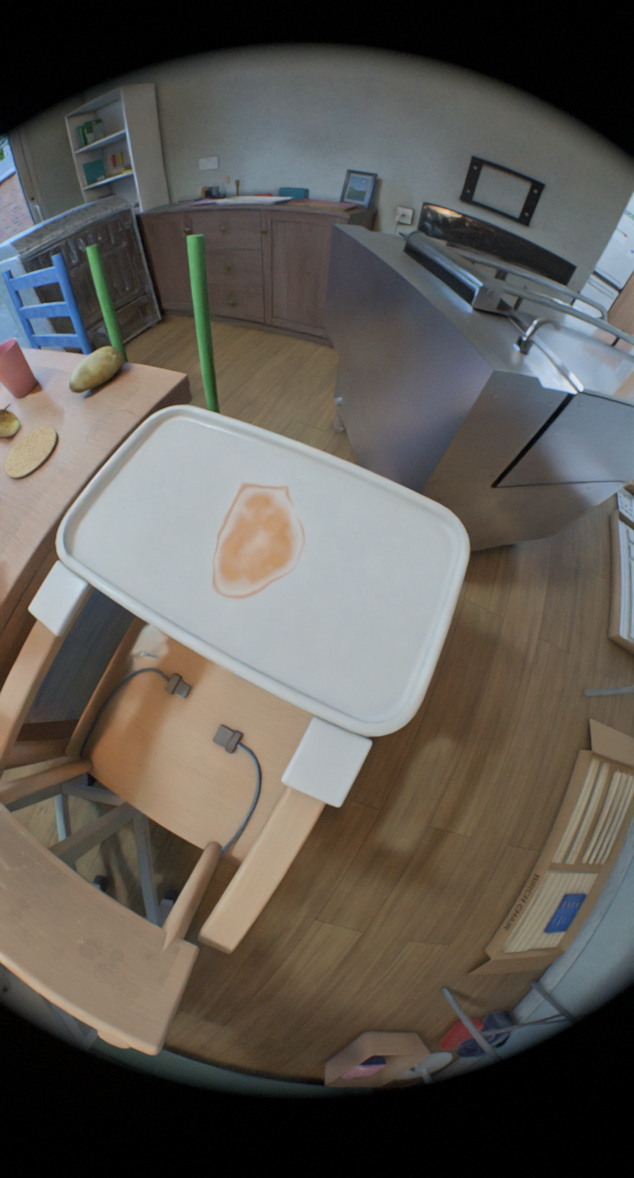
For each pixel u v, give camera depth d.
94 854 0.705
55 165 0.604
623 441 0.473
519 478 0.585
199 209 0.973
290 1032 0.413
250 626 0.292
